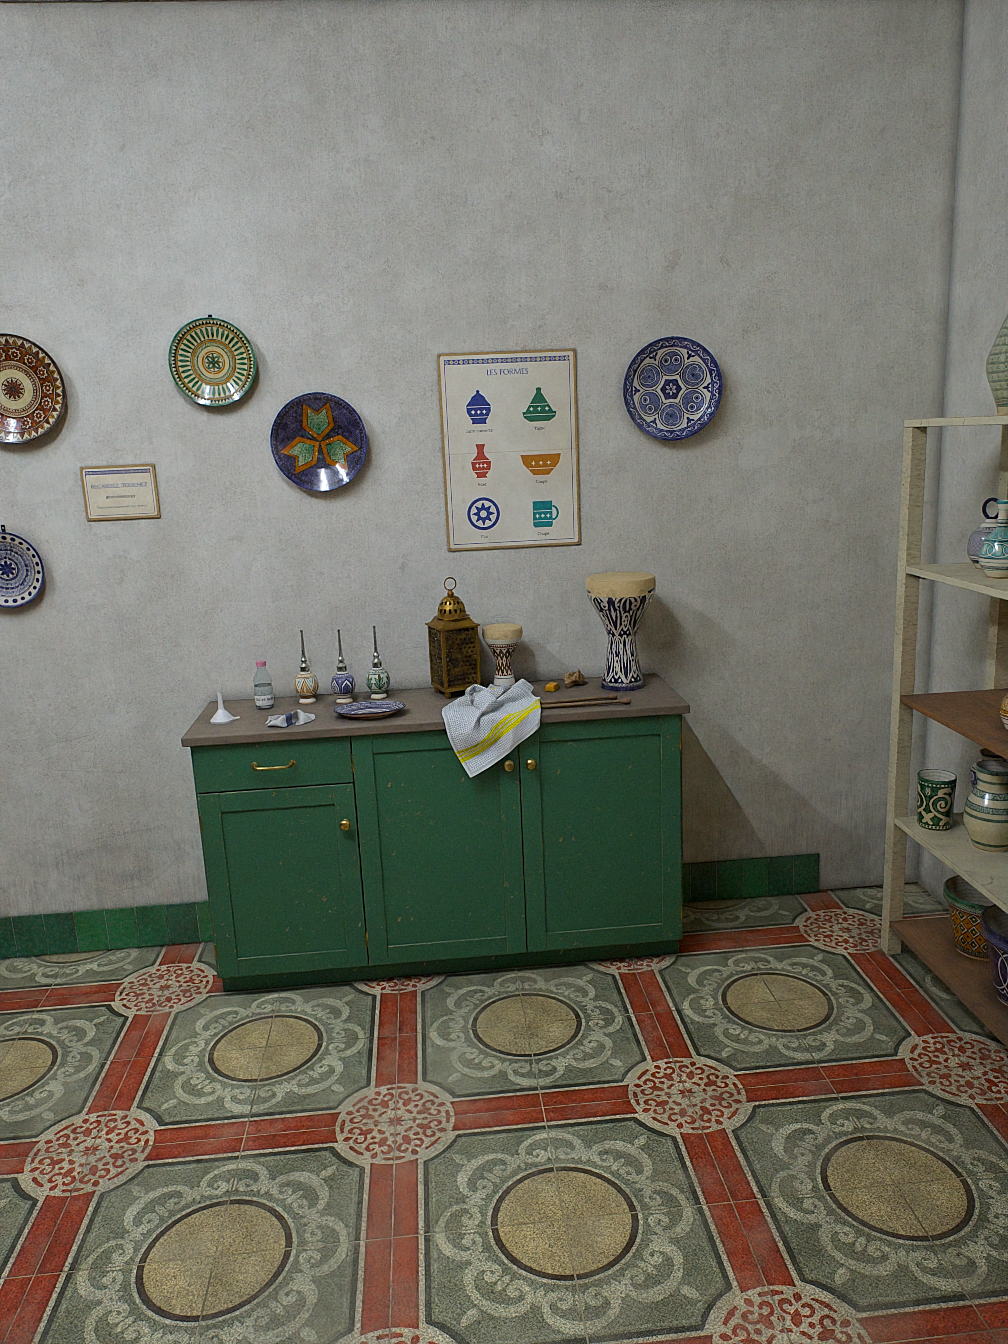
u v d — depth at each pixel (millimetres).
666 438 3177
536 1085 2613
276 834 2976
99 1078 2725
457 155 2981
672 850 3093
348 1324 1930
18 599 3123
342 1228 2166
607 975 3126
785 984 3032
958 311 3151
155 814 3344
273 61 2883
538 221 3041
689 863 3552
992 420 2415
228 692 3275
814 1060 2666
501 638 3144
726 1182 2249
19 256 2937
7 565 3105
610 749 3009
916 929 3083
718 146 3039
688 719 3436
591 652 3354
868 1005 2903
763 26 2977
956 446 3211
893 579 3390
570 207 3041
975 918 2847
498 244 3046
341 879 3019
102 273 2967
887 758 3534
